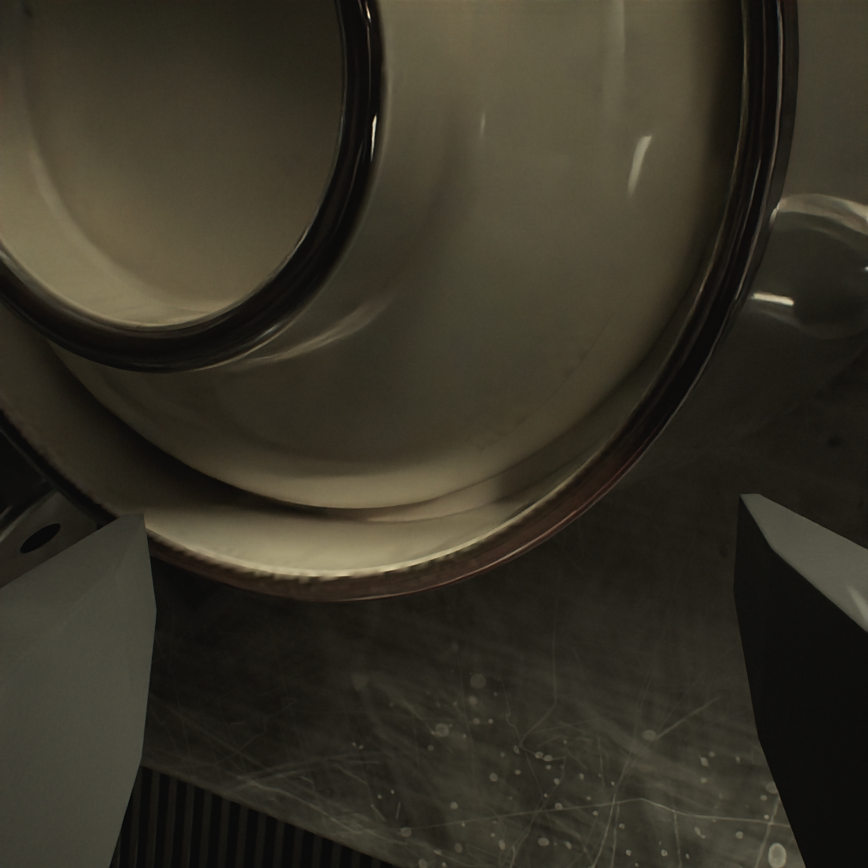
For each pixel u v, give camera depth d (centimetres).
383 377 22.2
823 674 14.1
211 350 20.9
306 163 21.4
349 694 35.0
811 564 14.6
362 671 34.8
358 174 19.6
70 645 14.0
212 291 22.4
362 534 24.2
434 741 34.3
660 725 31.9
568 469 22.2
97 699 14.7
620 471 21.1
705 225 21.2
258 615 35.8
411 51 19.6
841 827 14.2
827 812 14.4
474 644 33.5
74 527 31.4
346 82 19.4
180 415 24.0
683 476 30.9
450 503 24.0
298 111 21.3
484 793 33.9
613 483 21.2
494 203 20.9
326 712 35.4
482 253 21.2
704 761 31.6
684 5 20.3
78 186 23.1
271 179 21.7
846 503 29.5
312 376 22.5
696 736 31.5
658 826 32.2
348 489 23.4
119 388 24.5
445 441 22.4
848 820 14.0
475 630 33.4
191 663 36.9
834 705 14.0
